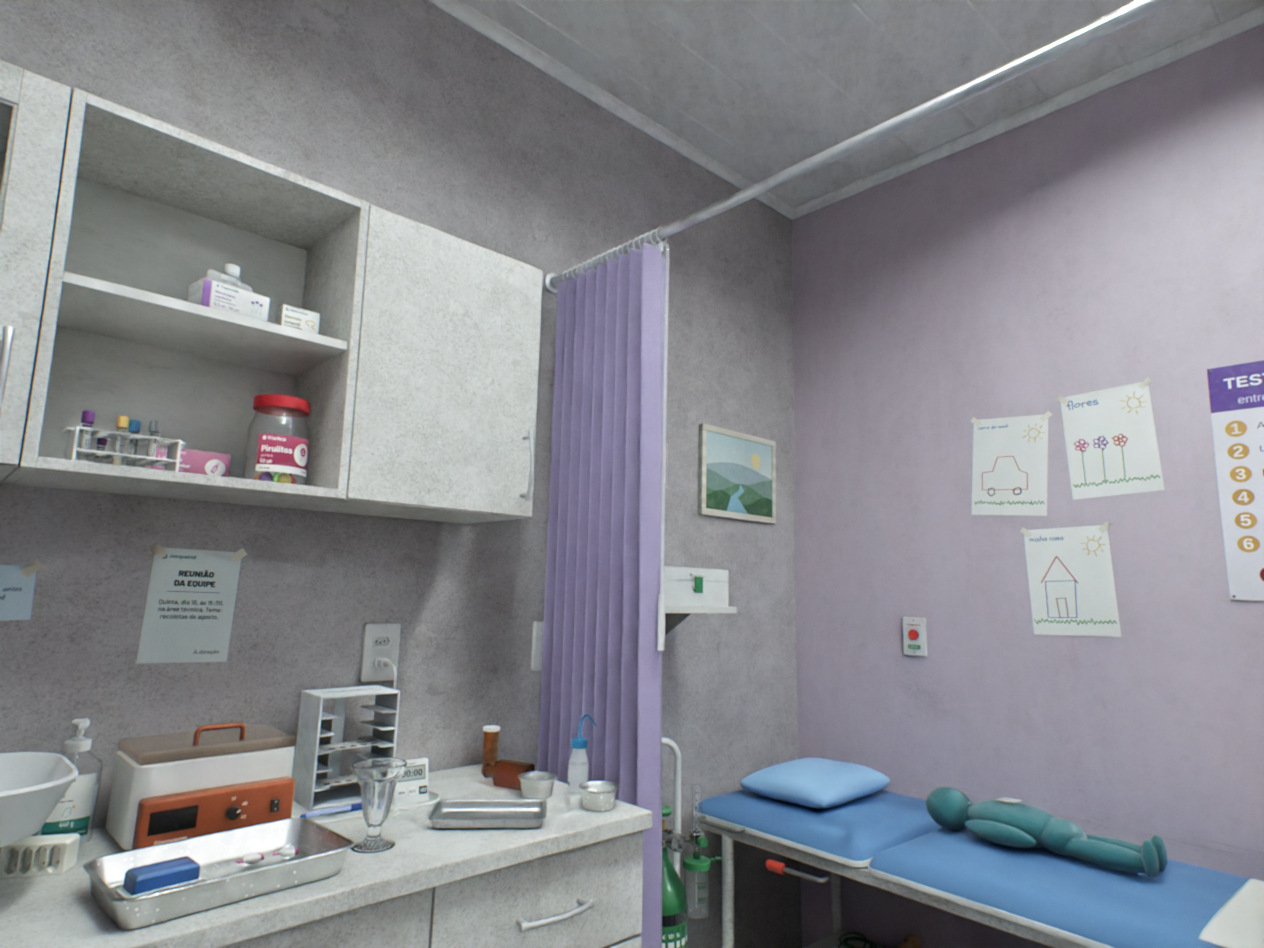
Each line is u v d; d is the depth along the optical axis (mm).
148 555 1422
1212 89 2061
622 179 2385
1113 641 2055
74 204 1396
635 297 1814
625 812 1457
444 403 1554
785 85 2286
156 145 1295
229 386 1537
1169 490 2007
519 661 1947
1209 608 1919
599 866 1395
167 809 1195
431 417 1531
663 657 2299
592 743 1743
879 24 2045
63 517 1344
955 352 2467
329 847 1172
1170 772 1937
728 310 2689
